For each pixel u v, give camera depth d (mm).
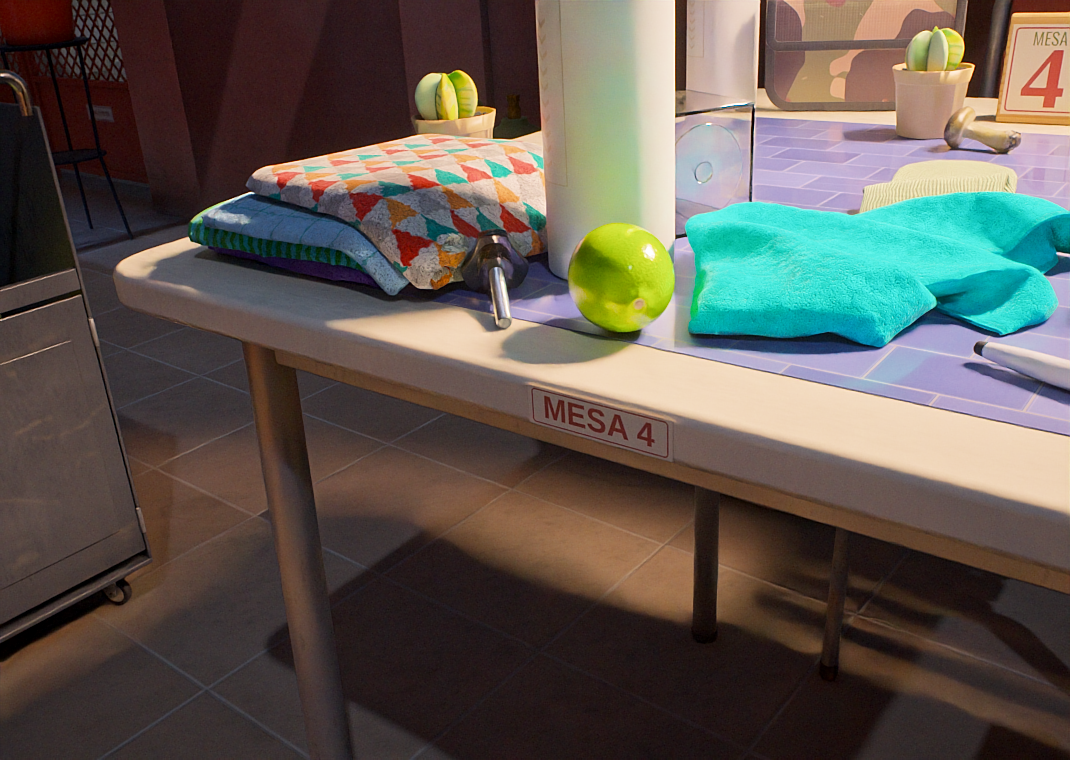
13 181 1396
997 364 437
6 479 1351
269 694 1395
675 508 1776
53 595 1444
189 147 3708
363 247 550
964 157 795
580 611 1525
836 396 419
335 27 3007
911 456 370
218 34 3367
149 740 1327
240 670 1445
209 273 628
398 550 1704
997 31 1370
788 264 498
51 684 1440
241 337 582
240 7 3247
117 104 4188
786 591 1541
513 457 1982
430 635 1493
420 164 600
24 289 1322
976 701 1307
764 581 1567
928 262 512
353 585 1619
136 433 2178
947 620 1458
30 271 1465
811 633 1448
